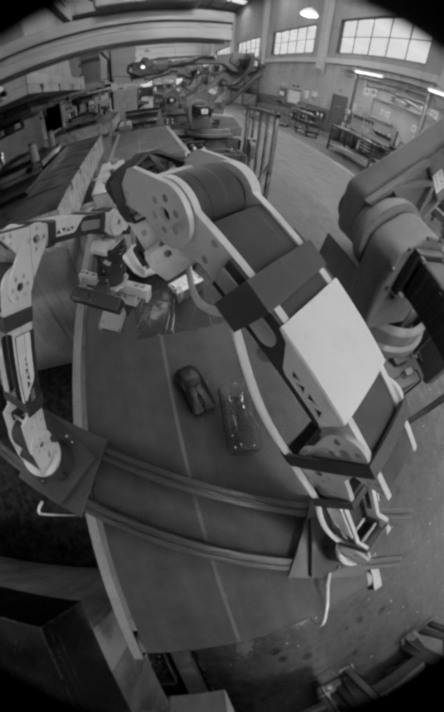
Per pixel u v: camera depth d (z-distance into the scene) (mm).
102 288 516
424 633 480
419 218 399
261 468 532
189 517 471
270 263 160
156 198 159
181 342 686
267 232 166
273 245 165
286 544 439
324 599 350
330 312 164
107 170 1190
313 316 158
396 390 175
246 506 461
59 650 135
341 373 156
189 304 750
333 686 417
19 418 344
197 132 1880
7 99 309
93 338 682
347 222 556
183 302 753
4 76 79
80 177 900
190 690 452
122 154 1587
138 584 375
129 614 330
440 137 282
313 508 450
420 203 448
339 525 260
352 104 4685
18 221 629
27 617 159
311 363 150
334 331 161
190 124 1780
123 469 506
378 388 172
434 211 723
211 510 481
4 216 672
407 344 675
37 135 1666
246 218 163
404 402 172
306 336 152
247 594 373
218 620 334
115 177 184
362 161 4360
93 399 594
